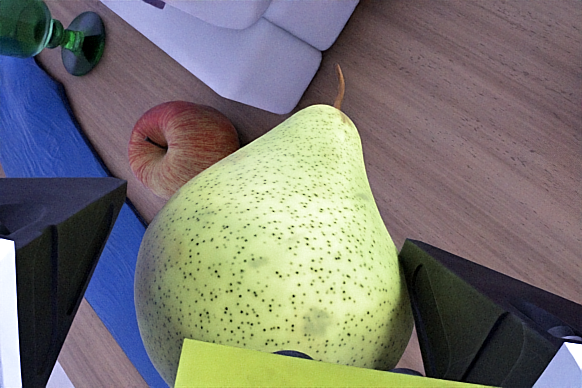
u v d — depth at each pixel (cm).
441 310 10.3
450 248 29.8
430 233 30.5
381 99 32.6
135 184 44.8
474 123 29.4
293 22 29.1
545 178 27.1
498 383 7.9
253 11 26.4
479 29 29.4
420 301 11.6
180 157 32.9
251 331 10.4
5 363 6.1
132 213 43.8
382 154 32.4
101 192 10.1
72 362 48.9
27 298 6.5
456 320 9.6
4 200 7.8
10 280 5.8
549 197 27.0
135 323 42.4
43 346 7.9
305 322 10.4
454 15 30.2
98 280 45.3
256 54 28.6
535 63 27.6
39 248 6.9
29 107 50.3
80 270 9.5
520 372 7.3
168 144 33.9
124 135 45.9
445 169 30.2
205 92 40.8
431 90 30.8
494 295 9.0
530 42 27.8
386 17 32.6
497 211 28.5
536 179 27.4
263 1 26.4
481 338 8.6
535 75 27.6
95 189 10.3
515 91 28.2
